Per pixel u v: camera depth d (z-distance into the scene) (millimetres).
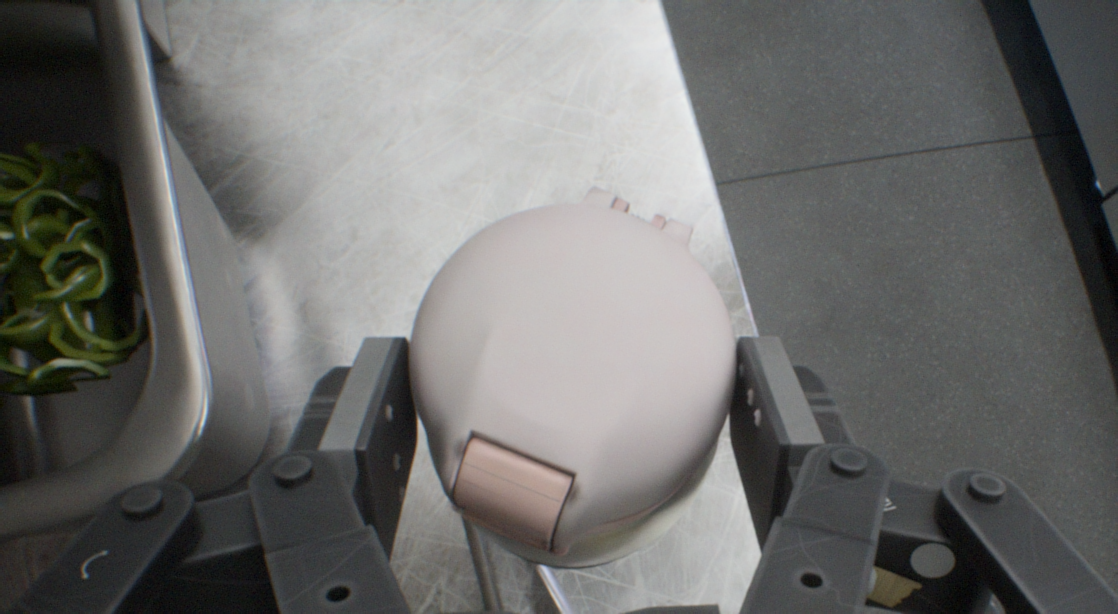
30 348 223
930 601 122
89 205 238
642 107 378
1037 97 1413
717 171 1281
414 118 357
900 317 1315
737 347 154
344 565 86
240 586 103
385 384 126
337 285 344
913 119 1358
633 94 378
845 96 1338
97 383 318
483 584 326
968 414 1321
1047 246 1382
